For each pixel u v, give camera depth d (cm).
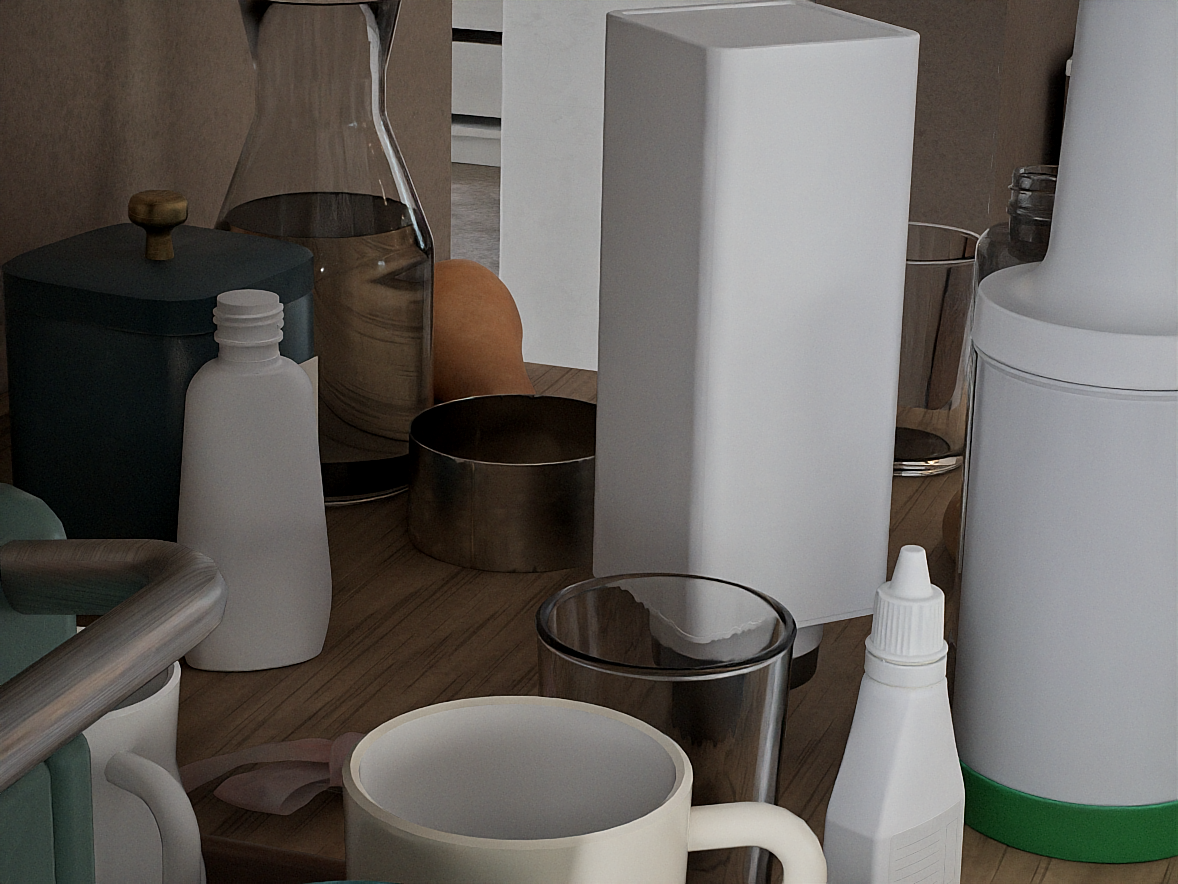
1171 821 82.0
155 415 95.4
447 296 121.9
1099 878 81.2
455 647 97.2
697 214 79.9
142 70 113.3
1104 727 80.8
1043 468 79.1
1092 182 78.1
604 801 67.9
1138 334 76.8
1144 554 78.9
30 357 97.2
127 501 96.9
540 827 68.8
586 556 105.4
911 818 76.1
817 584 85.2
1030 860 82.2
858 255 82.1
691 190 80.0
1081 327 77.4
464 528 104.4
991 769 83.1
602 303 86.1
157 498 96.4
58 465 97.9
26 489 99.2
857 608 86.2
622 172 83.8
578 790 68.2
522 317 334.6
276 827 83.1
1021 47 305.9
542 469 103.3
